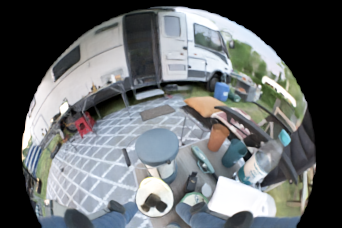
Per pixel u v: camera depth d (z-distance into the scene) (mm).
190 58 1241
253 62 7459
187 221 60
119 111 1687
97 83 1016
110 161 955
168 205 131
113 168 901
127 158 165
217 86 1646
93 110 2100
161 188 149
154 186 151
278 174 195
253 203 110
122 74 1138
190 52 1110
